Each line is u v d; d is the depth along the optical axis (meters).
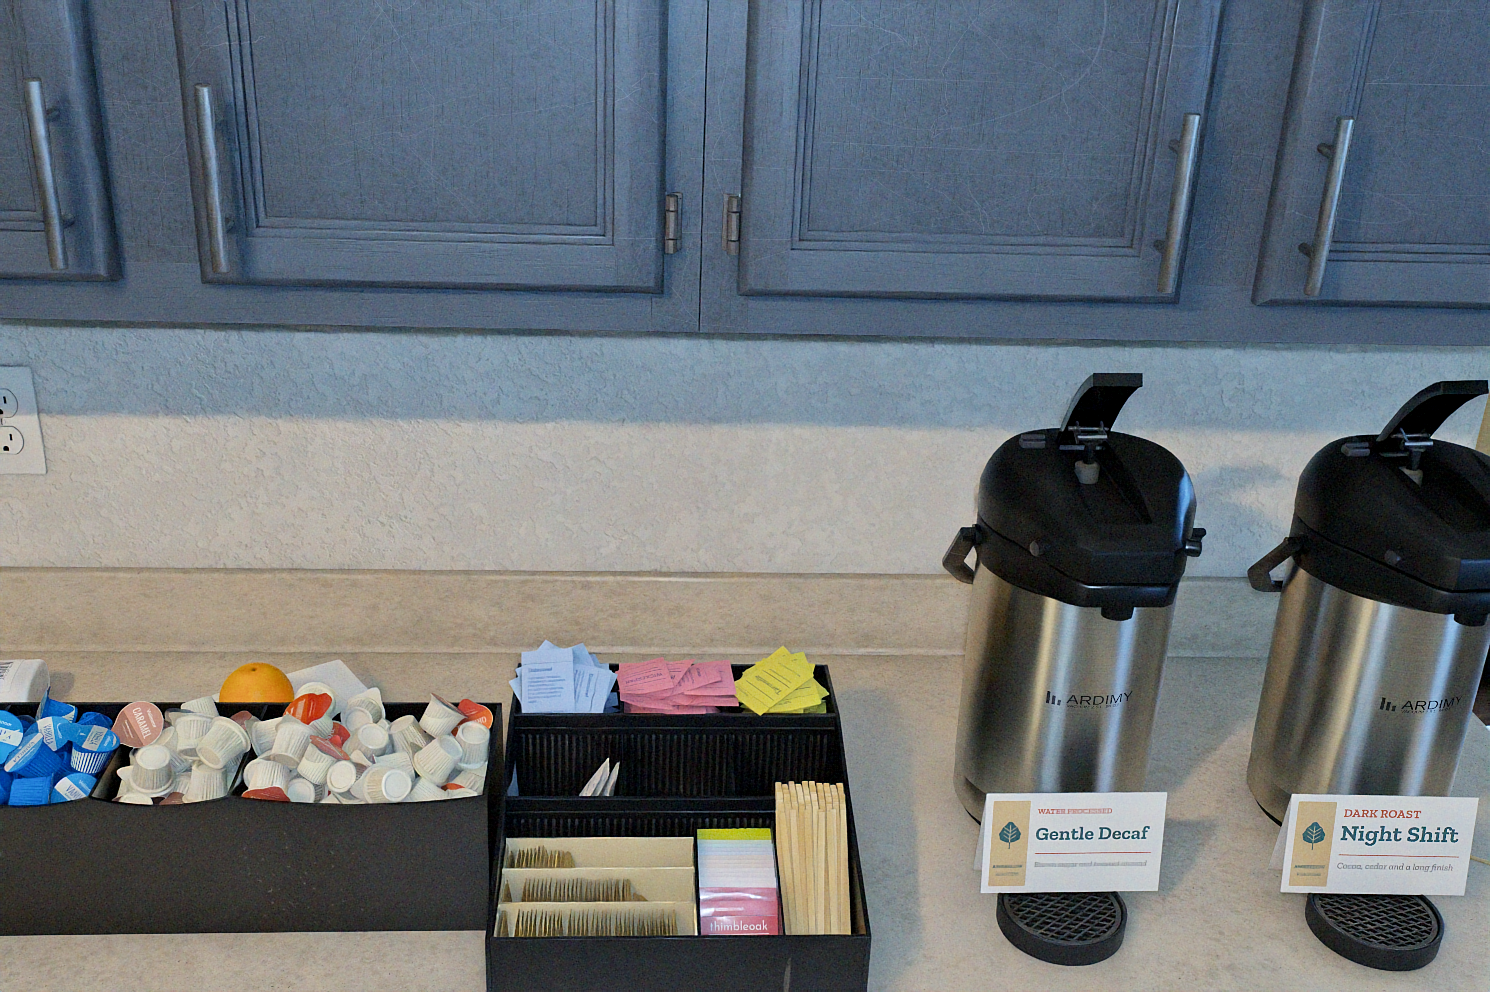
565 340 1.531
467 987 1.180
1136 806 1.264
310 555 1.609
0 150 1.120
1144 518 1.233
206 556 1.603
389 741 1.276
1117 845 1.271
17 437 1.534
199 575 1.595
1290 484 1.638
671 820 1.257
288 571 1.606
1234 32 1.145
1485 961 1.253
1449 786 1.367
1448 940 1.275
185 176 1.145
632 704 1.340
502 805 1.234
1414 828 1.278
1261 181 1.192
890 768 1.471
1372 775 1.332
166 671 1.585
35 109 1.066
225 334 1.510
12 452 1.540
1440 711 1.309
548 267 1.166
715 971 1.147
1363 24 1.131
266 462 1.565
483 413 1.557
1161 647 1.304
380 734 1.245
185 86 1.101
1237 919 1.288
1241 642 1.694
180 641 1.623
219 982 1.176
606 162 1.141
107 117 1.126
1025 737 1.316
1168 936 1.265
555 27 1.106
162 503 1.577
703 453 1.587
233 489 1.575
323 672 1.502
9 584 1.586
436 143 1.134
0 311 1.178
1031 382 1.576
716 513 1.615
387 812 1.189
